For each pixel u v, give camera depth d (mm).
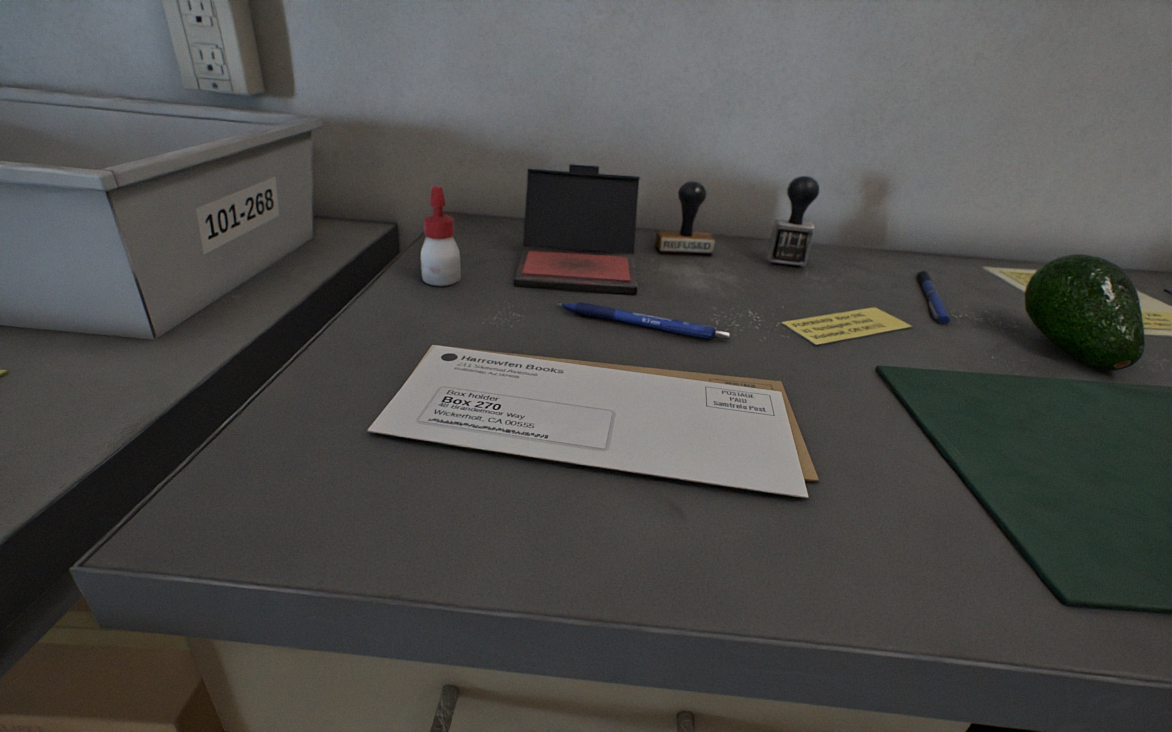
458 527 277
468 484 304
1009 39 606
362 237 685
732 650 238
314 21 641
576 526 283
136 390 389
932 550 285
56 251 409
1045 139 649
